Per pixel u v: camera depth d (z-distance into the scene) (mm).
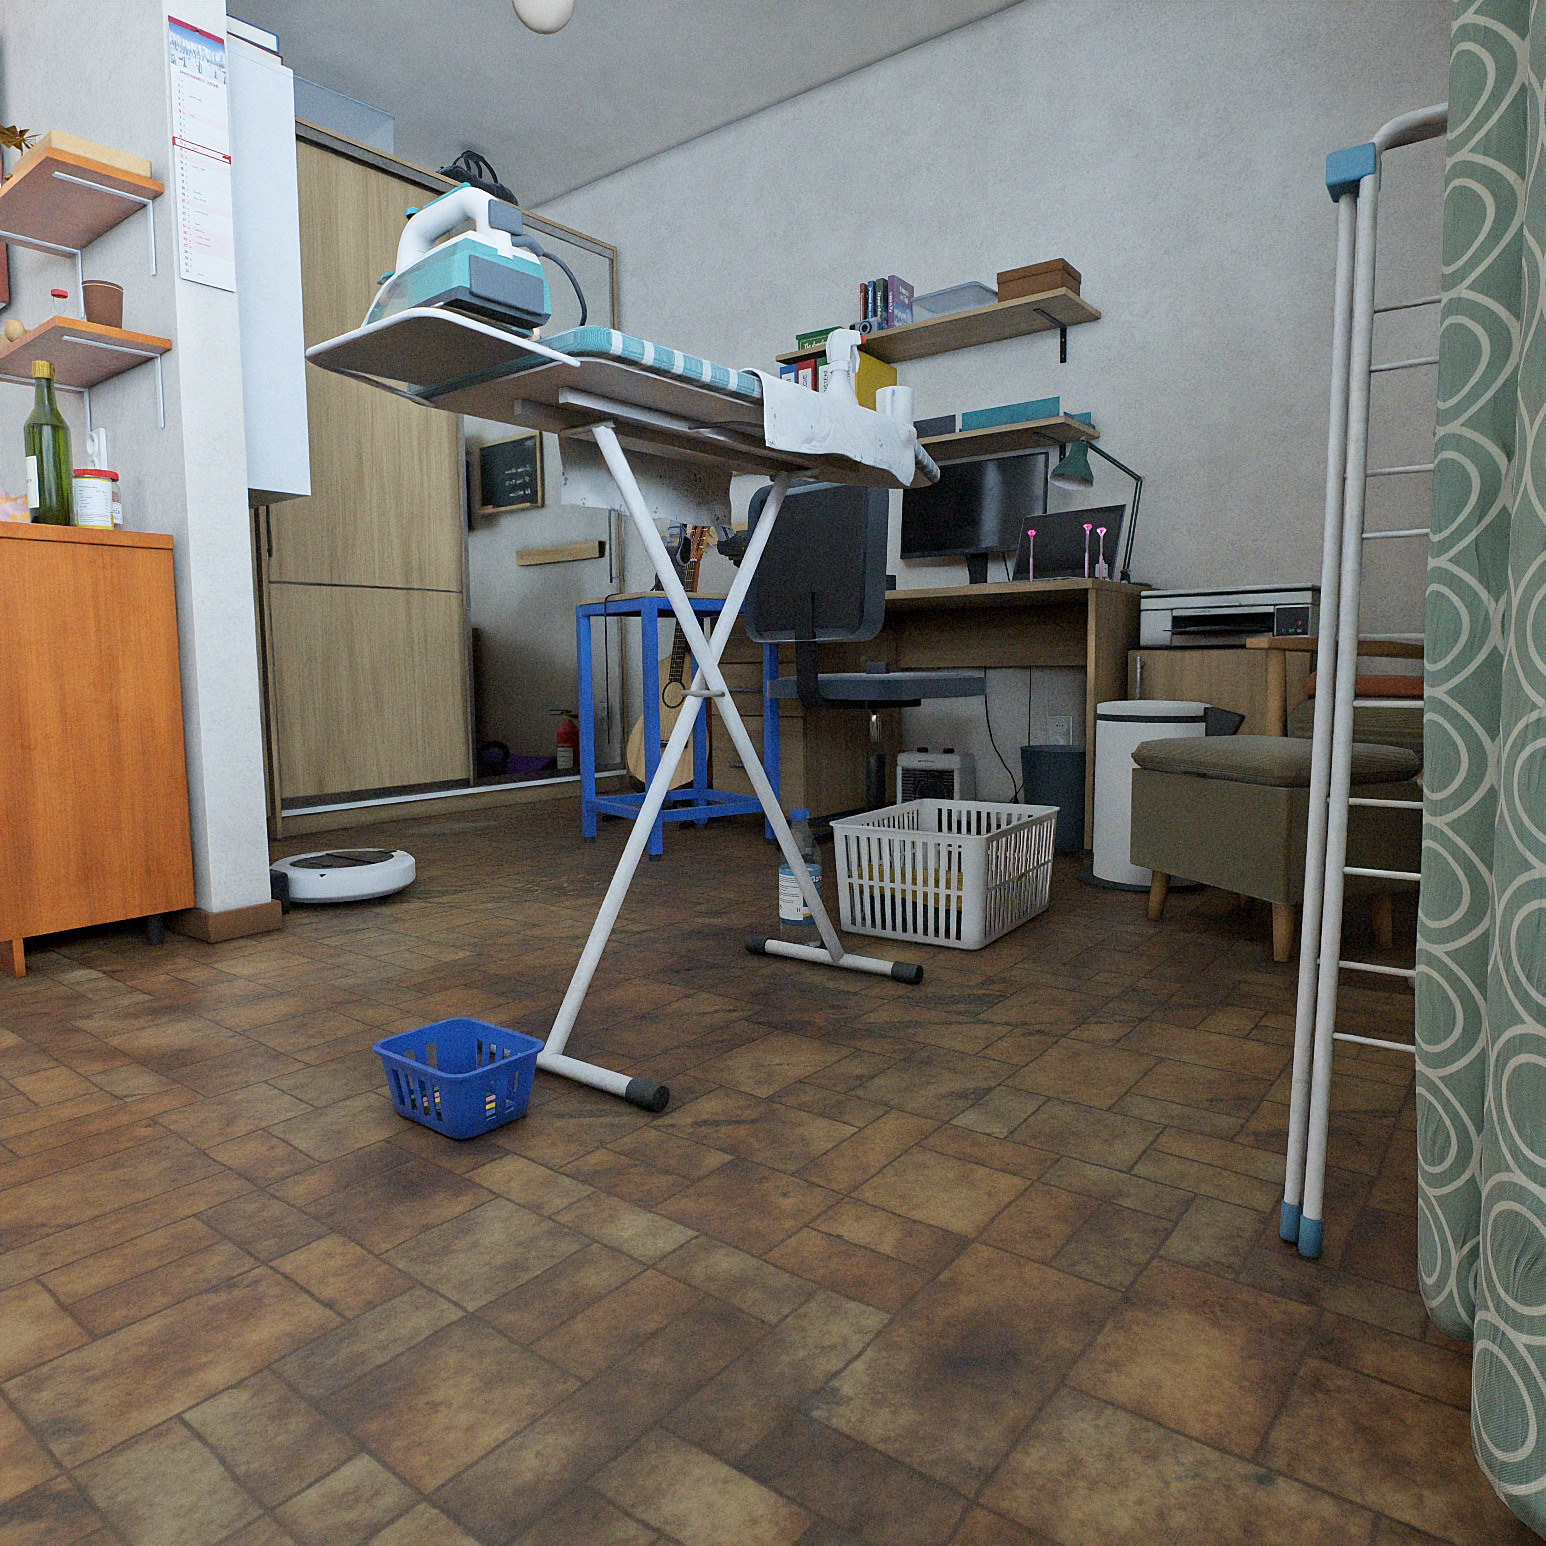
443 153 4186
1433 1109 728
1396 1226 968
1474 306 680
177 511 2023
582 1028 1551
